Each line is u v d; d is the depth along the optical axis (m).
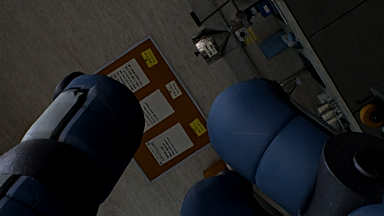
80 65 4.744
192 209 0.125
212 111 0.114
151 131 4.912
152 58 4.765
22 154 0.103
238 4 4.731
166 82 4.822
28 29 4.642
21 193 0.094
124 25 4.696
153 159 4.972
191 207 0.125
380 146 0.106
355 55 4.140
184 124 4.920
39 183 0.097
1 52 4.668
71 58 4.724
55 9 4.623
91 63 4.747
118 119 0.116
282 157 0.105
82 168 0.105
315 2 4.027
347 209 0.098
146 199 5.065
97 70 4.746
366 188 0.097
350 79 4.179
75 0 4.619
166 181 5.041
